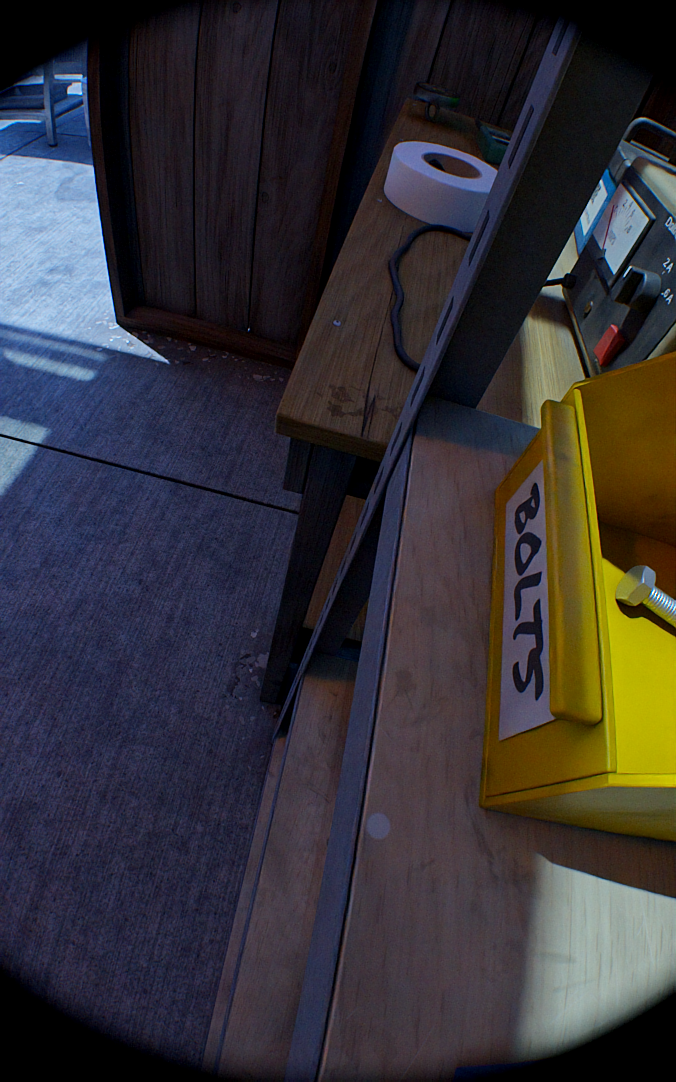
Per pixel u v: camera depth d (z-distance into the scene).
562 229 0.185
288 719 0.957
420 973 0.126
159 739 0.982
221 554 1.240
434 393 0.264
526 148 0.137
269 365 1.662
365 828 0.145
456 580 0.201
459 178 0.562
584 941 0.137
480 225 0.182
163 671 1.057
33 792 0.875
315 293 1.426
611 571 0.216
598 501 0.221
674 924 0.143
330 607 0.424
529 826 0.154
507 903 0.140
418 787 0.155
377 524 0.372
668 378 0.164
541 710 0.135
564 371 0.464
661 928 0.142
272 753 0.925
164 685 1.042
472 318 0.225
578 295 0.489
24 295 1.621
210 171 1.253
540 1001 0.125
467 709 0.173
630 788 0.098
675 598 0.216
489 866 0.146
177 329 1.612
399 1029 0.116
